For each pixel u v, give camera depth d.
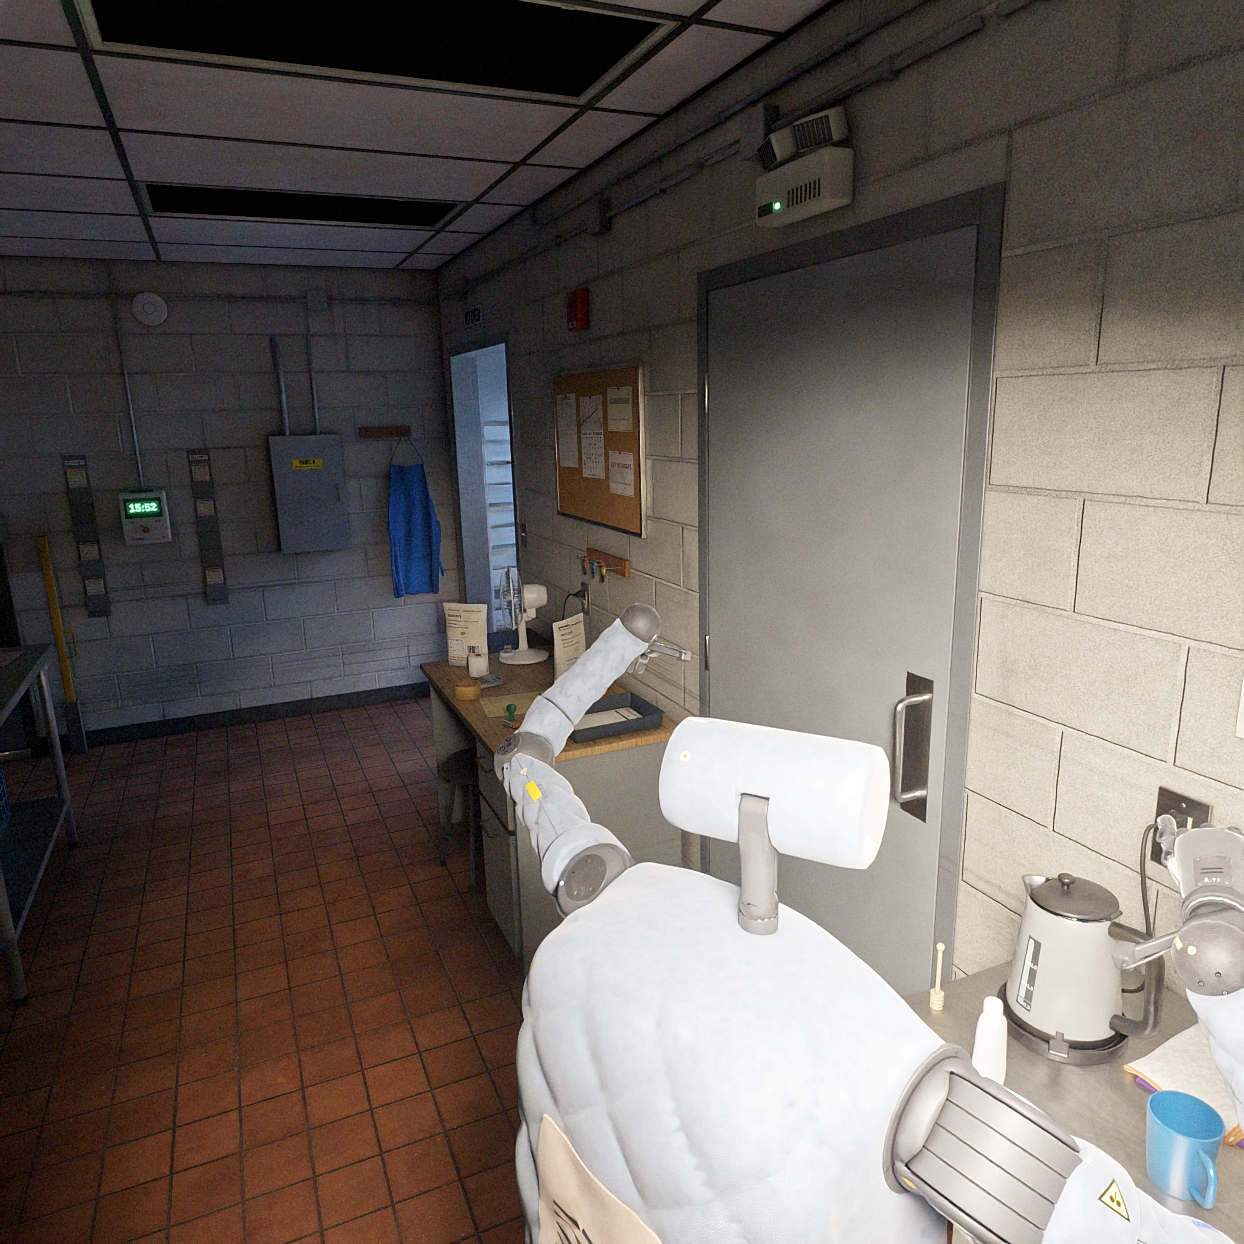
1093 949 1.242
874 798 0.802
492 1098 2.368
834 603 2.109
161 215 3.626
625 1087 0.752
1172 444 1.319
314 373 5.084
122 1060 2.545
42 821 3.539
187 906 3.342
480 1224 2.001
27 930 3.212
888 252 1.806
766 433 2.286
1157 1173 1.057
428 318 5.277
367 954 3.015
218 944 3.095
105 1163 2.193
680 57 2.131
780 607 2.322
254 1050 2.572
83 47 1.972
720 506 2.543
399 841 3.805
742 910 0.852
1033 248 1.497
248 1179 2.136
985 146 1.562
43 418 4.601
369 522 5.376
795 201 1.950
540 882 2.795
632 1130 0.734
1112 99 1.340
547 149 2.857
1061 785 1.575
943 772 1.841
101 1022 2.709
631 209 2.842
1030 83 1.465
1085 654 1.499
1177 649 1.349
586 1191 0.799
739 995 0.754
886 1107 0.691
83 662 4.903
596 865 1.052
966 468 1.684
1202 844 0.942
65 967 2.988
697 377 2.573
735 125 2.256
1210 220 1.231
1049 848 1.616
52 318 4.530
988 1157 0.650
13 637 4.733
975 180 1.591
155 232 3.953
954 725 1.793
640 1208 0.740
